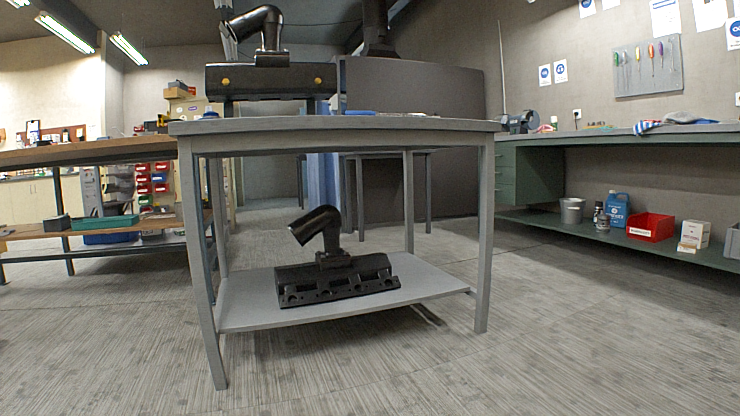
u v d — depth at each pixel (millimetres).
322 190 4315
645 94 1937
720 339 875
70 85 4392
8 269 1970
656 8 1701
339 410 864
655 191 1956
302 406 880
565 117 2708
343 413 851
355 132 984
